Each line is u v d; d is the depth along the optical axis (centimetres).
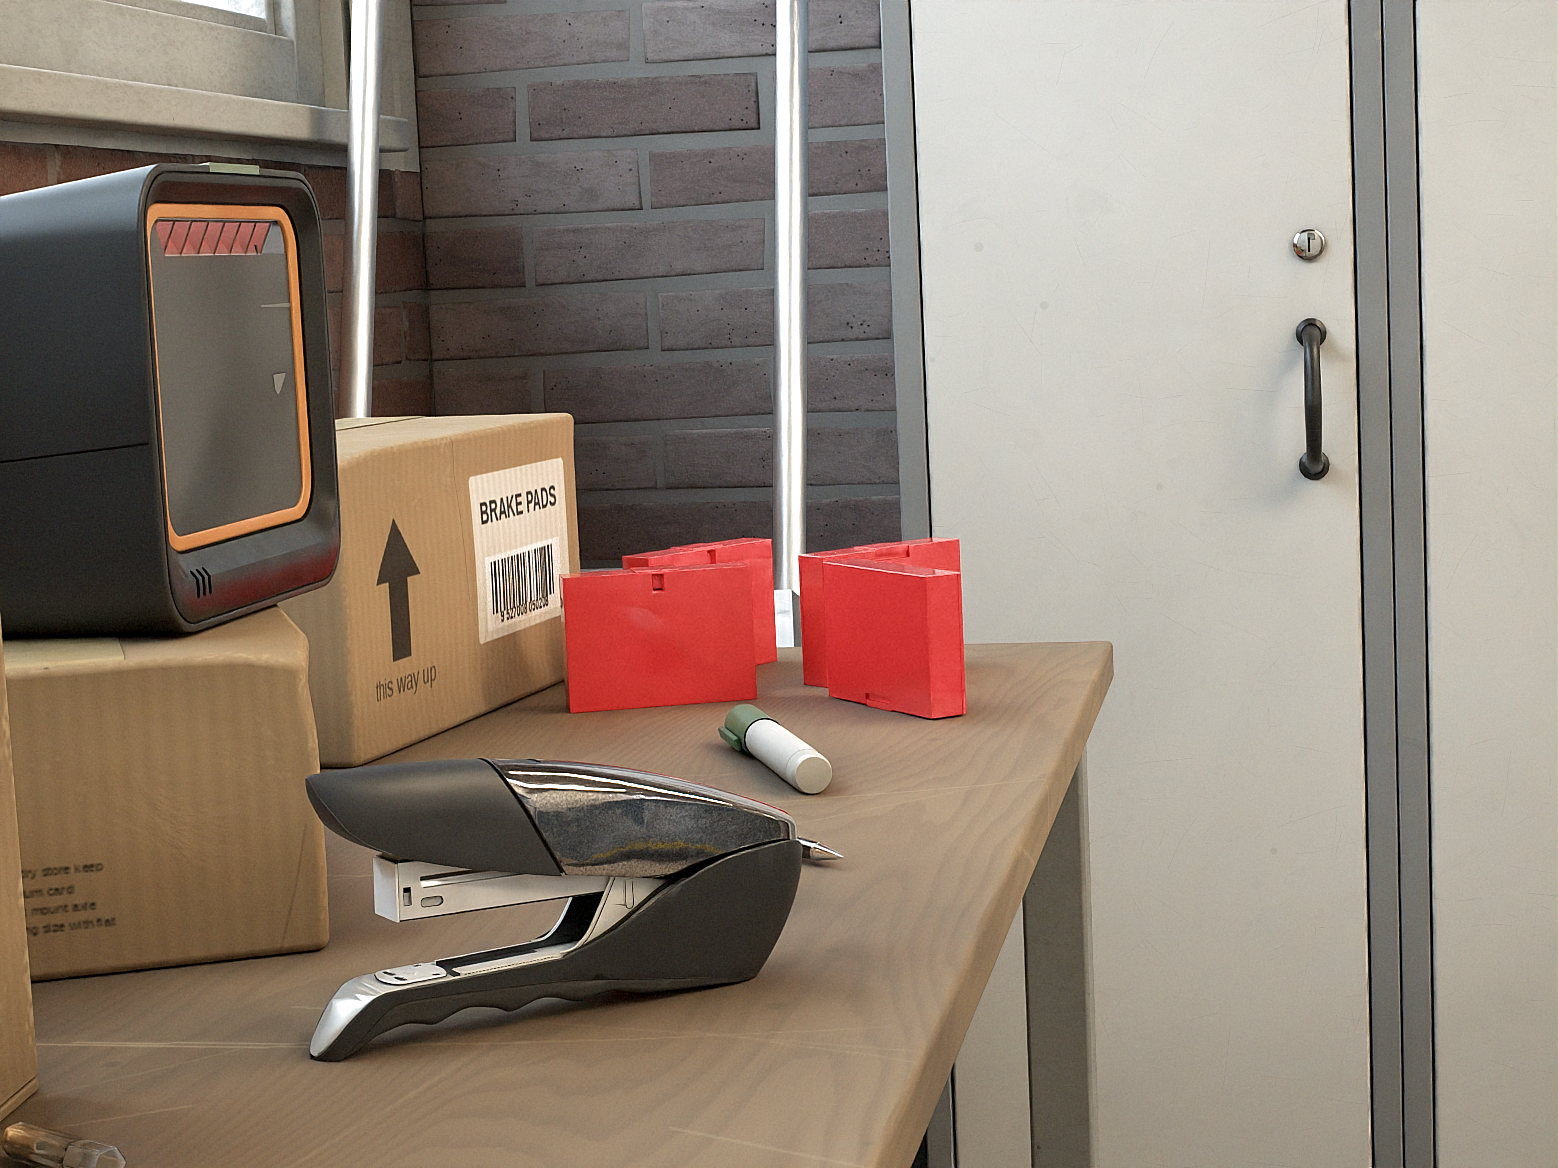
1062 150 185.6
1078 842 145.0
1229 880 189.7
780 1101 69.2
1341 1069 189.9
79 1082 73.7
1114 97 184.5
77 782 84.2
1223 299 184.8
